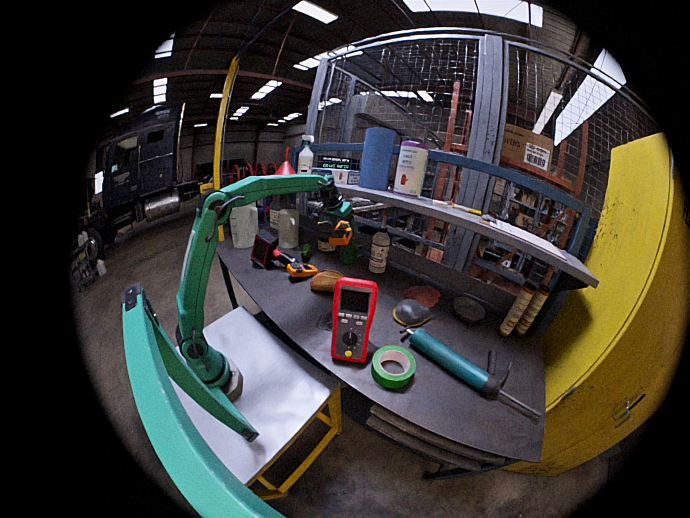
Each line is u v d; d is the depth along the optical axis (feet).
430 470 2.342
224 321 2.079
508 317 2.025
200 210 0.836
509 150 2.491
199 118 12.504
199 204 0.861
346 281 1.528
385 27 10.624
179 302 0.875
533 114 18.842
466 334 2.125
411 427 1.280
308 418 1.371
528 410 1.095
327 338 1.820
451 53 13.877
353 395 3.269
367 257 3.529
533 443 0.829
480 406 1.286
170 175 8.029
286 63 20.013
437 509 1.458
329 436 2.442
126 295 0.215
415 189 2.248
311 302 2.244
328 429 3.020
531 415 1.103
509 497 1.277
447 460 1.221
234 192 0.993
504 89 1.742
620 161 0.744
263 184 1.167
